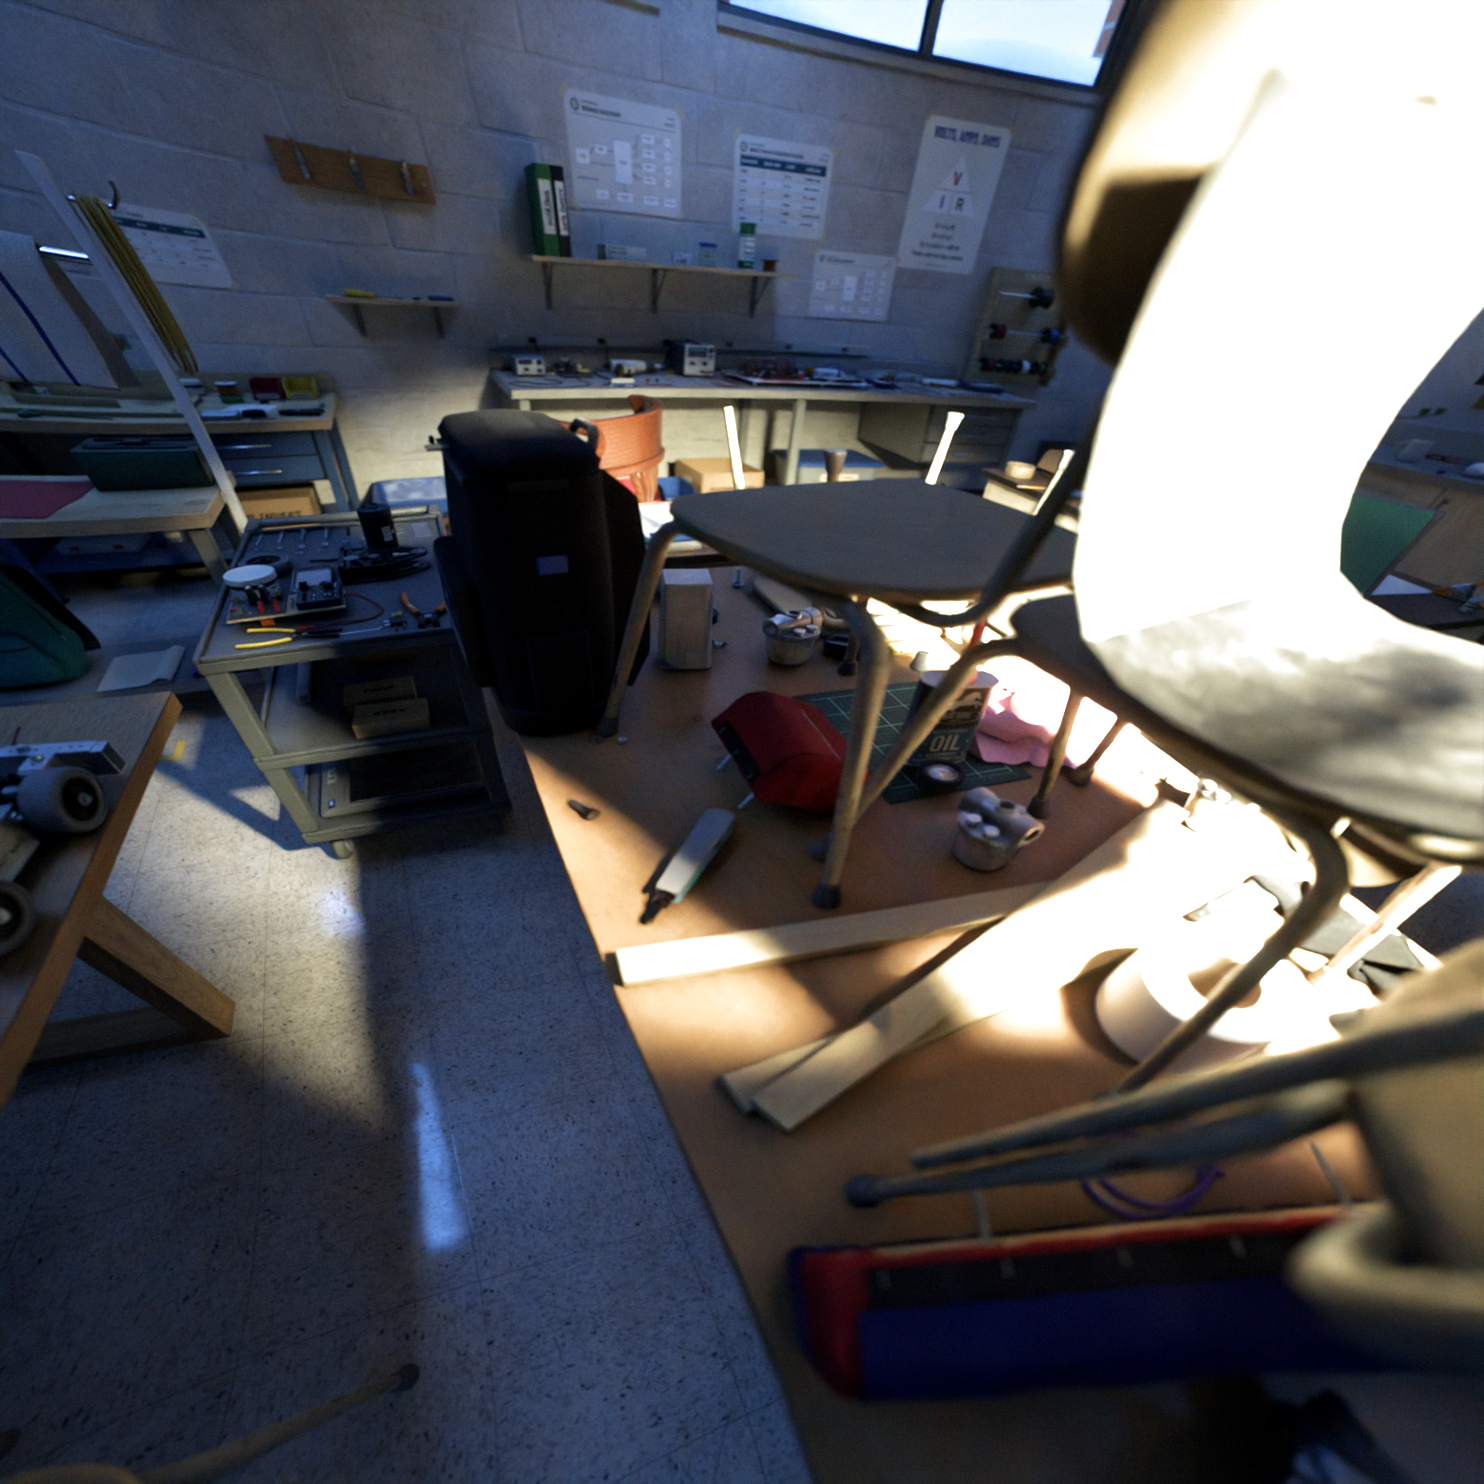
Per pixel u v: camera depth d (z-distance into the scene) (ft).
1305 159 0.982
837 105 8.817
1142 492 1.358
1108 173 0.977
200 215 7.880
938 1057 2.159
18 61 7.042
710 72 8.260
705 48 8.123
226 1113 3.861
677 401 11.295
